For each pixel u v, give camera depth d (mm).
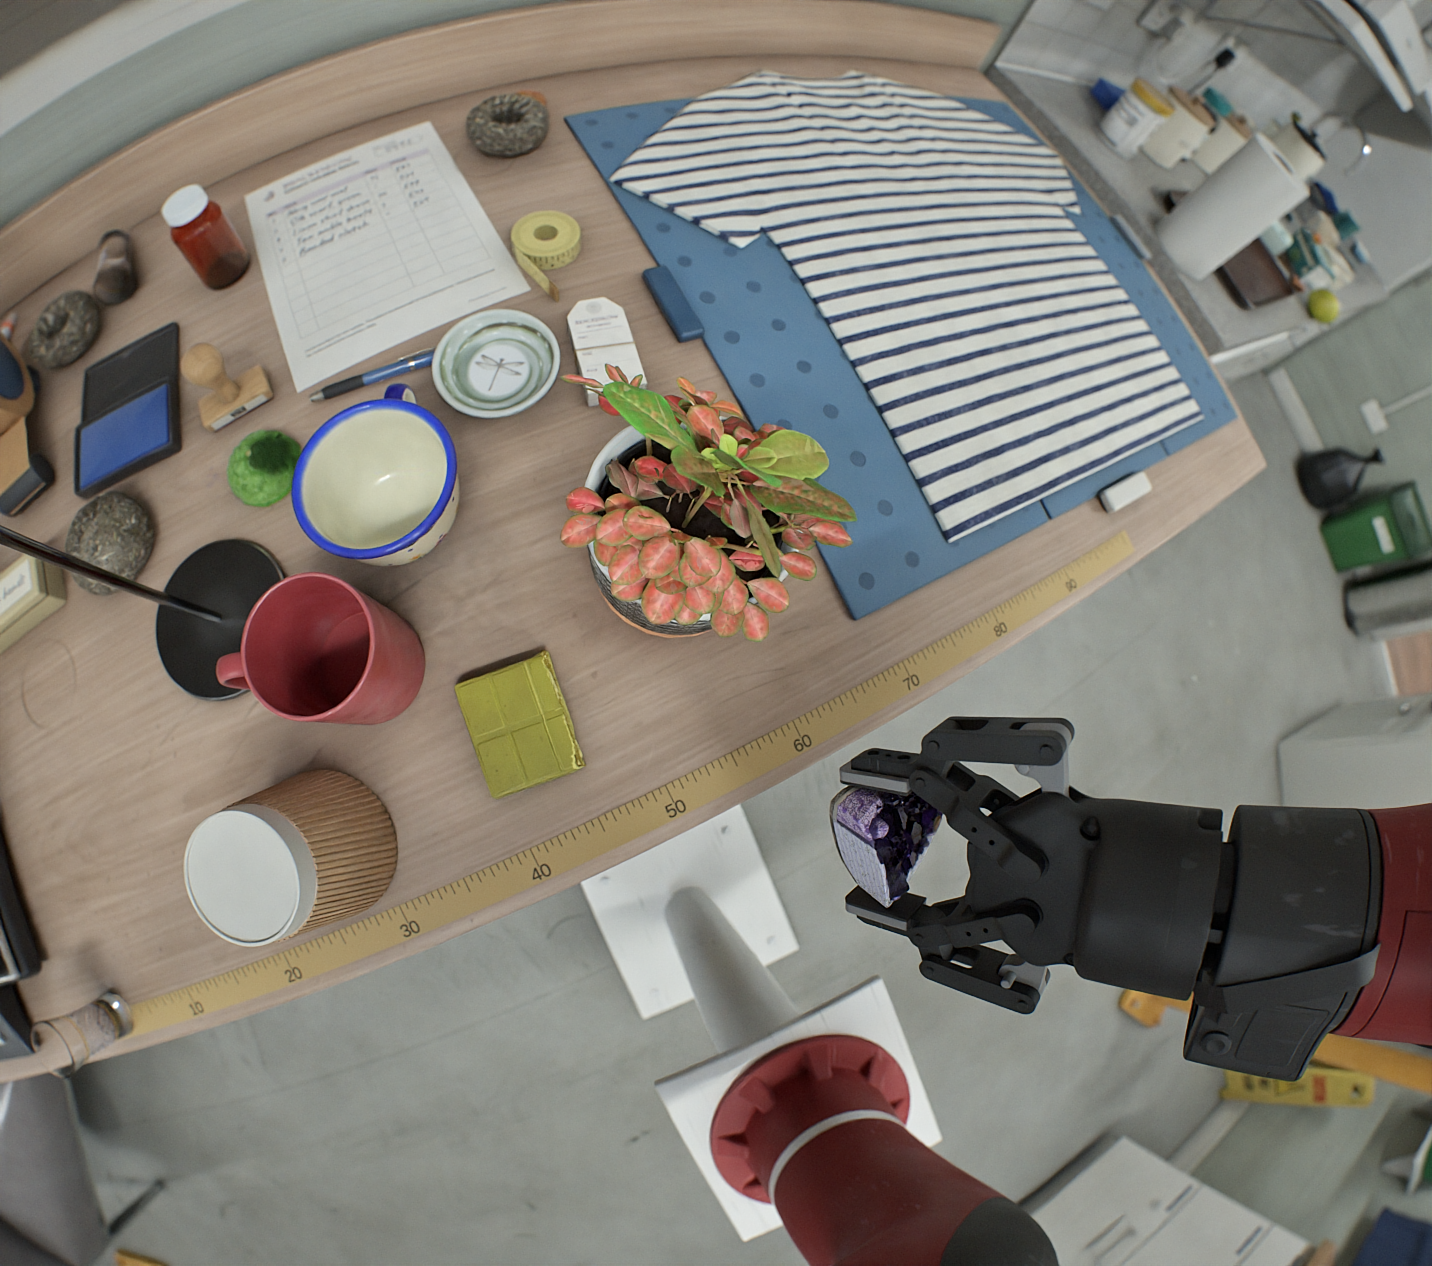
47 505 333
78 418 350
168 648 334
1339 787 1353
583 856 368
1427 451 1393
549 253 431
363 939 331
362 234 425
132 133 306
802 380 458
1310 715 1709
